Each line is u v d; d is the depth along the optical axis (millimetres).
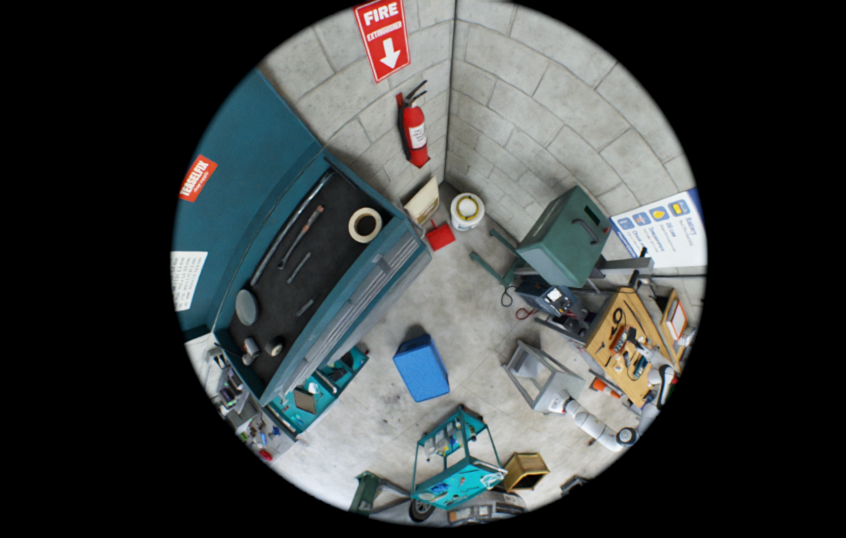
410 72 554
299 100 347
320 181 544
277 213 500
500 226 1953
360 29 275
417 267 1069
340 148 633
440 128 1105
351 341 934
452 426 1545
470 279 1904
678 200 361
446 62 617
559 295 1271
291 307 525
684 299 540
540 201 1142
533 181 1039
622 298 1001
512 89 600
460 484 906
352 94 470
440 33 443
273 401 985
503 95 660
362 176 890
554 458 1666
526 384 1802
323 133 512
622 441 407
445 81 738
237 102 186
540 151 807
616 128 412
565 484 1575
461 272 1910
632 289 910
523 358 1630
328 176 558
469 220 1580
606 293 1155
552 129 645
